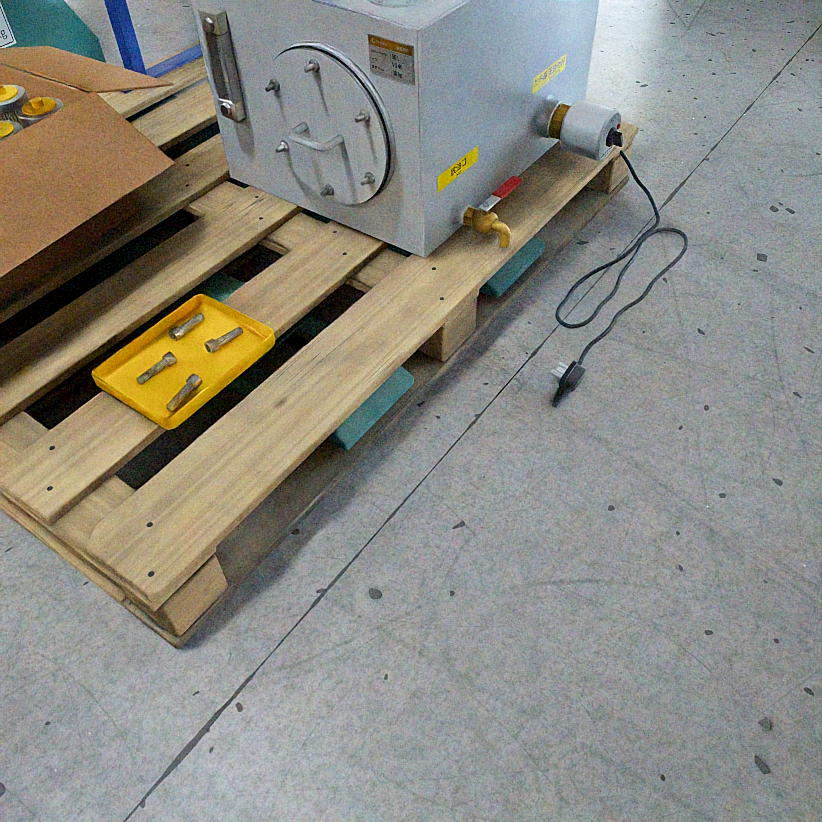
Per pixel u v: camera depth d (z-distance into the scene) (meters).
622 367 1.189
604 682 0.859
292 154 1.192
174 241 1.235
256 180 1.319
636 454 1.074
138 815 0.779
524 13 1.123
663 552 0.968
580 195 1.481
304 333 1.259
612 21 2.064
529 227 1.238
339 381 1.016
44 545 0.997
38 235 1.012
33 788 0.799
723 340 1.224
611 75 1.852
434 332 1.097
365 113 1.043
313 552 0.981
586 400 1.145
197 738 0.829
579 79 1.378
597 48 1.954
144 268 1.190
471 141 1.154
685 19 2.061
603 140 1.259
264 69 1.139
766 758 0.801
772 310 1.269
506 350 1.221
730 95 1.770
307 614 0.923
